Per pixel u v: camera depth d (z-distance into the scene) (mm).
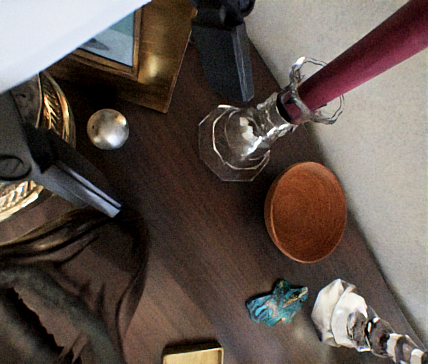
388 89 222
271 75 298
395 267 353
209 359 235
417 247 299
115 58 185
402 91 214
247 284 261
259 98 288
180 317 232
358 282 322
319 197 276
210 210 254
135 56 174
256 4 291
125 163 228
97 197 80
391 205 297
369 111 252
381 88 227
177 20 138
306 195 281
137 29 151
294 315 272
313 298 291
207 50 96
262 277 268
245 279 260
